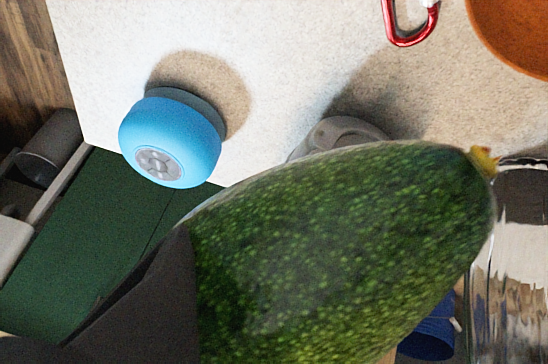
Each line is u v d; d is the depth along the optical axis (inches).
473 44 12.65
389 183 5.20
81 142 81.10
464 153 5.43
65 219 68.77
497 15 10.38
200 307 5.12
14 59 76.96
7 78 81.13
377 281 4.99
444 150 5.46
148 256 5.28
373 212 5.08
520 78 12.98
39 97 82.44
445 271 5.24
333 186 5.26
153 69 16.73
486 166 5.34
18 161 79.71
